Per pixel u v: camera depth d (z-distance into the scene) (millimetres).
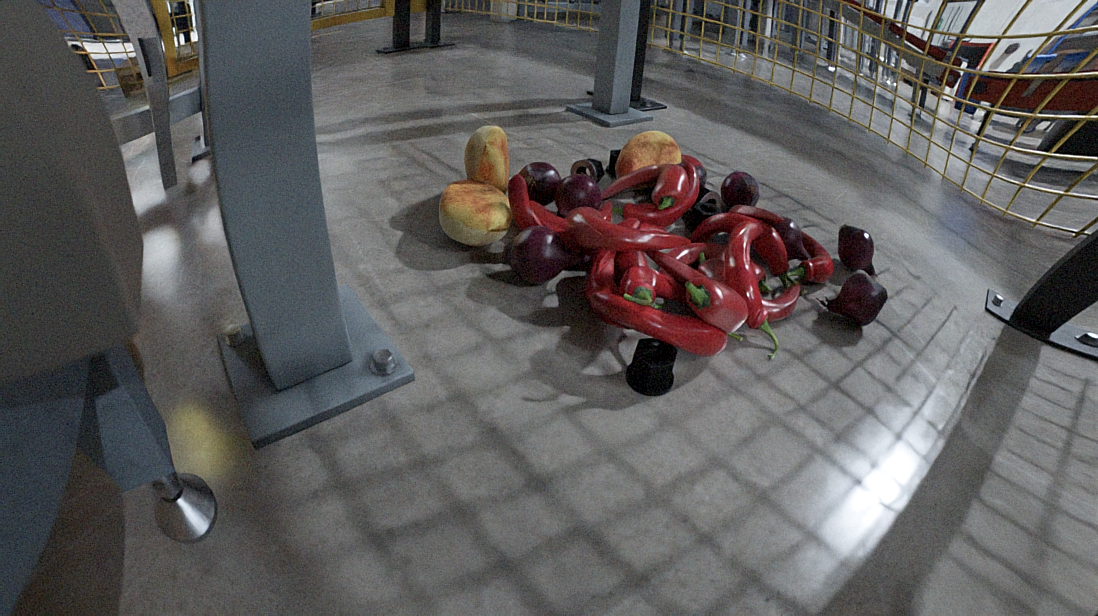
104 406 199
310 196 341
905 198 970
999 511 316
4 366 82
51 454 130
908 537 306
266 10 241
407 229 658
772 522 344
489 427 413
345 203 712
